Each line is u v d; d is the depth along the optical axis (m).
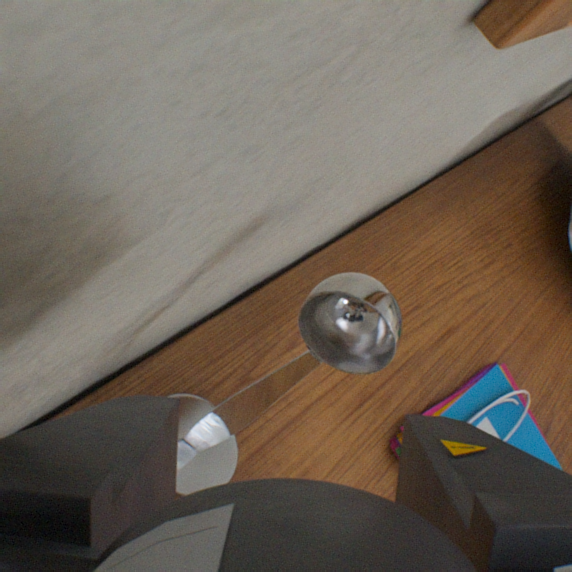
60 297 0.171
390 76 0.194
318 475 0.375
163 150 0.132
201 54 0.106
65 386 0.288
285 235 0.326
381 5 0.138
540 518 0.098
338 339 0.276
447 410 0.437
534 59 0.354
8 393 0.225
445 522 0.125
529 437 0.468
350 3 0.126
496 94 0.379
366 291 0.247
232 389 0.373
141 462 0.134
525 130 0.703
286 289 0.425
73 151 0.106
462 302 0.510
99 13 0.078
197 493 0.084
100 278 0.181
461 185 0.583
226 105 0.133
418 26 0.167
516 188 0.633
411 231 0.516
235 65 0.119
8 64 0.075
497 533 0.096
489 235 0.571
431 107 0.281
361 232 0.486
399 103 0.234
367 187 0.367
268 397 0.294
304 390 0.397
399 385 0.438
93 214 0.137
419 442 0.157
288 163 0.207
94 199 0.130
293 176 0.227
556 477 0.136
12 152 0.093
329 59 0.148
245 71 0.124
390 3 0.140
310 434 0.385
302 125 0.181
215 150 0.153
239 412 0.309
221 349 0.381
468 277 0.528
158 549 0.070
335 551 0.066
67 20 0.075
